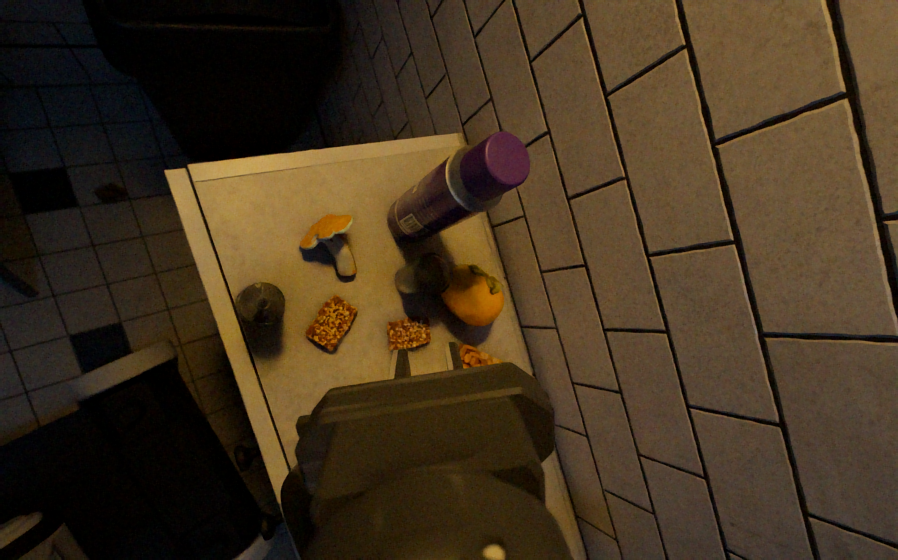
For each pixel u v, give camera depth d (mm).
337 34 680
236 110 838
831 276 250
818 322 262
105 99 1004
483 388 175
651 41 301
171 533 847
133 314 995
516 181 291
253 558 912
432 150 497
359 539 98
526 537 100
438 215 360
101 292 969
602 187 376
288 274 404
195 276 1065
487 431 152
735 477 345
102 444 821
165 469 850
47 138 945
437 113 583
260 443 381
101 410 796
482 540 95
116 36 536
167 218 1046
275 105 864
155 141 1047
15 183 912
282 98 841
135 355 844
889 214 220
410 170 480
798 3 227
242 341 381
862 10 207
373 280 446
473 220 518
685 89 290
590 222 400
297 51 668
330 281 423
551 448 185
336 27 671
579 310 449
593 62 346
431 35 540
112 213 992
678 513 411
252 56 643
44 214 931
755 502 336
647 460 427
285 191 409
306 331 405
